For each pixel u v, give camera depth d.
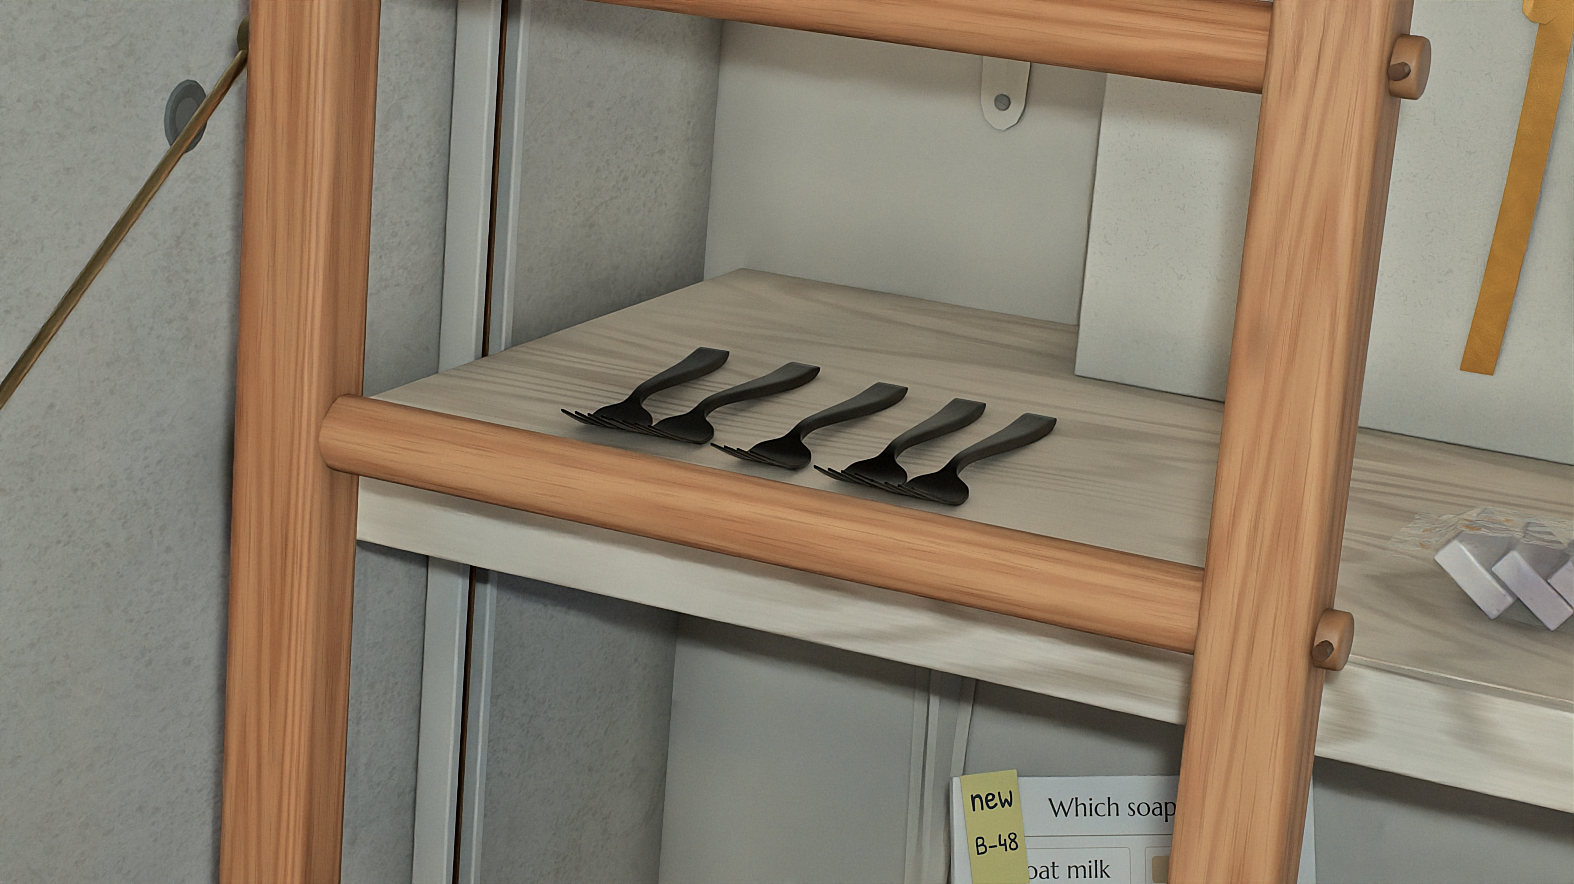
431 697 1.335
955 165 1.457
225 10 1.113
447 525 1.117
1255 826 0.851
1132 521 1.125
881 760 1.539
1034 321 1.447
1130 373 1.332
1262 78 0.814
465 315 1.288
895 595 1.045
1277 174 0.811
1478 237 1.255
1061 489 1.160
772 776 1.568
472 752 1.362
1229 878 0.857
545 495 0.933
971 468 1.179
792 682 1.552
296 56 0.934
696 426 1.192
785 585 1.062
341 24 0.932
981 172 1.452
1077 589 0.864
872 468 1.153
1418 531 1.143
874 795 1.545
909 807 1.535
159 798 1.166
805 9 0.864
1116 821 1.353
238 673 0.991
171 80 1.091
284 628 0.979
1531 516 1.177
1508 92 1.238
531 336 1.372
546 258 1.372
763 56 1.488
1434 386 1.275
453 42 1.264
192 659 1.170
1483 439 1.271
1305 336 0.816
